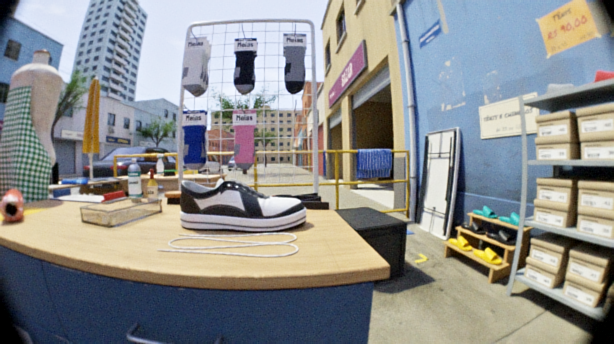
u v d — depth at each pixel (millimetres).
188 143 789
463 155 2007
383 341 847
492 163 1629
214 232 426
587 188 588
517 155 1360
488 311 883
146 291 246
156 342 215
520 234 952
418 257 1734
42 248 223
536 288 776
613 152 451
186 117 796
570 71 830
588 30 618
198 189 494
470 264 1457
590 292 470
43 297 219
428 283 1306
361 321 277
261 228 430
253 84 825
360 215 1711
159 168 2388
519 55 1225
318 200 716
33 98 560
